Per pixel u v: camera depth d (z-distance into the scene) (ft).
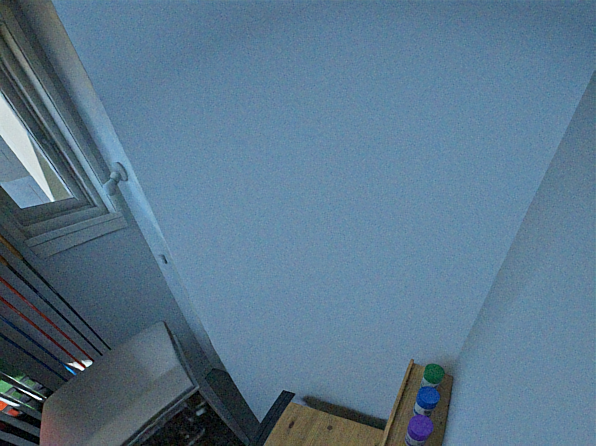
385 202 0.786
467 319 1.334
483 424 0.694
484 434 0.661
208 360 5.024
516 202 0.668
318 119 0.409
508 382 0.583
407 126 0.449
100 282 1.393
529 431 0.417
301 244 1.015
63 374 1.288
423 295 1.253
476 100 0.326
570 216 0.344
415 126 0.447
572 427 0.294
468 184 0.650
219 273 1.164
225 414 3.164
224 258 1.055
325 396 2.429
